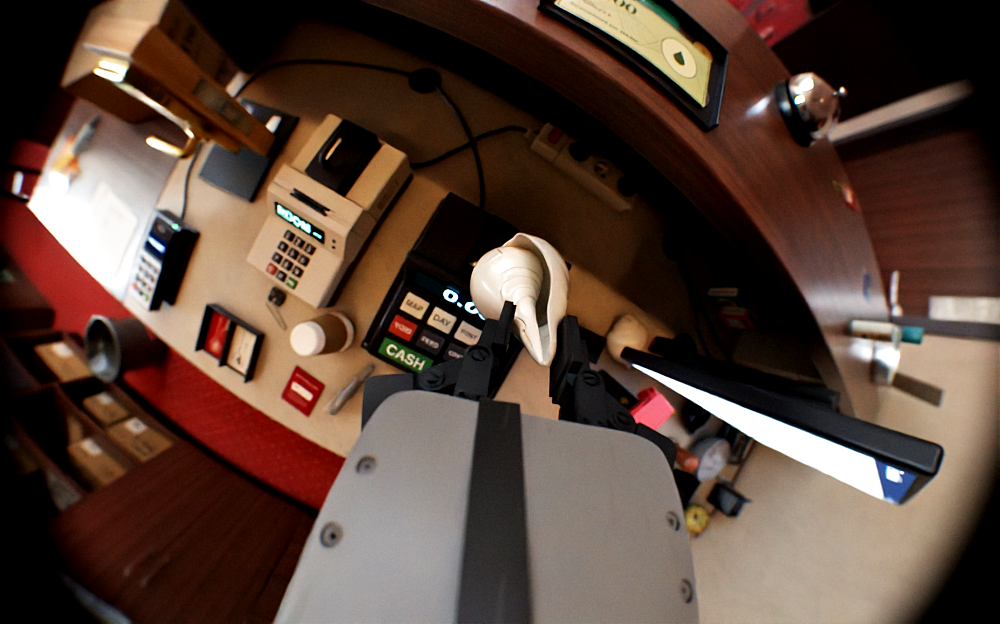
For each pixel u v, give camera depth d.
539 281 0.188
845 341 0.233
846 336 0.233
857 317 0.245
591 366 0.493
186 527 0.516
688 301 0.538
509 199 0.439
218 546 0.552
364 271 0.398
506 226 0.356
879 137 0.487
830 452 0.126
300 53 0.329
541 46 0.126
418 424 0.067
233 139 0.269
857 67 0.425
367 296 0.401
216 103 0.196
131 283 0.255
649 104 0.134
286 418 0.379
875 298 0.277
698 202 0.183
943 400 0.220
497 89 0.408
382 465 0.055
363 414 0.081
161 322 0.307
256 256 0.300
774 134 0.168
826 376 0.269
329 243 0.314
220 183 0.314
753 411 0.166
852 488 0.342
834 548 0.302
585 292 0.480
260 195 0.345
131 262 0.278
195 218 0.315
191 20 0.185
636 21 0.122
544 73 0.146
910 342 0.151
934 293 0.314
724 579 0.486
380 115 0.380
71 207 0.209
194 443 0.873
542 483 0.058
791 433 0.152
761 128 0.163
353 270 0.386
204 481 0.730
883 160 0.503
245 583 0.507
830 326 0.212
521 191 0.443
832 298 0.210
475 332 0.393
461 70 0.390
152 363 0.770
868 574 0.204
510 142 0.432
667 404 0.349
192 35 0.200
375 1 0.120
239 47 0.255
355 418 0.407
